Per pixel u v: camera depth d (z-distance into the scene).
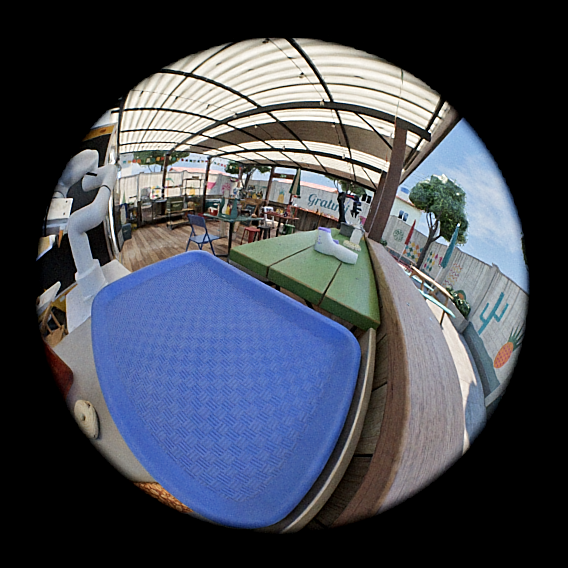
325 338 0.206
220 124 1.345
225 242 2.942
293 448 0.075
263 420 0.099
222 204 1.658
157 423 0.055
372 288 0.336
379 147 1.274
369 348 0.167
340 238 0.892
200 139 2.225
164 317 0.164
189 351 0.140
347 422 0.091
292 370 0.156
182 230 3.245
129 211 2.334
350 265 0.444
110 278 0.254
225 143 2.855
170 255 2.019
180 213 4.239
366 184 3.831
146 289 0.193
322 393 0.134
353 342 0.184
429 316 0.184
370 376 0.128
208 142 2.600
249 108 1.032
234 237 3.090
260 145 2.952
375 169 2.053
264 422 0.097
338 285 0.301
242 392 0.120
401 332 0.133
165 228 3.250
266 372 0.147
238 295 0.250
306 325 0.219
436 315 2.483
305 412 0.112
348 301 0.256
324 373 0.158
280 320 0.223
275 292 0.246
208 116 1.127
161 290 0.205
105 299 0.122
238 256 0.338
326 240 0.442
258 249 0.371
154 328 0.143
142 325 0.137
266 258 0.333
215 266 0.293
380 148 1.314
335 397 0.119
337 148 2.064
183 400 0.090
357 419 0.084
